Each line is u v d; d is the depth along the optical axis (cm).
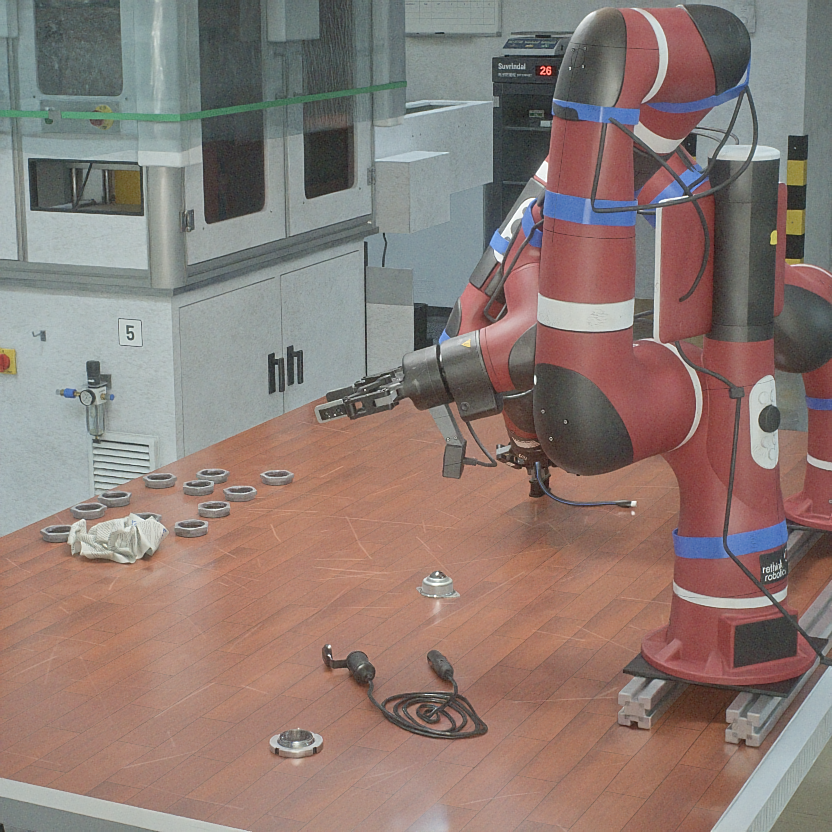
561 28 860.3
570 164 204.6
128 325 472.3
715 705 227.1
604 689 232.5
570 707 227.0
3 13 460.0
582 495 316.8
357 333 564.7
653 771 208.8
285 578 275.4
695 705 227.2
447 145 633.0
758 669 223.0
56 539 292.8
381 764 211.3
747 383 219.0
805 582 271.6
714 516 222.2
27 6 462.3
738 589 222.0
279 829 195.5
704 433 222.7
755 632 222.7
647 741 216.9
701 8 209.8
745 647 222.4
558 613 259.7
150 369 472.5
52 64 464.0
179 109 446.4
